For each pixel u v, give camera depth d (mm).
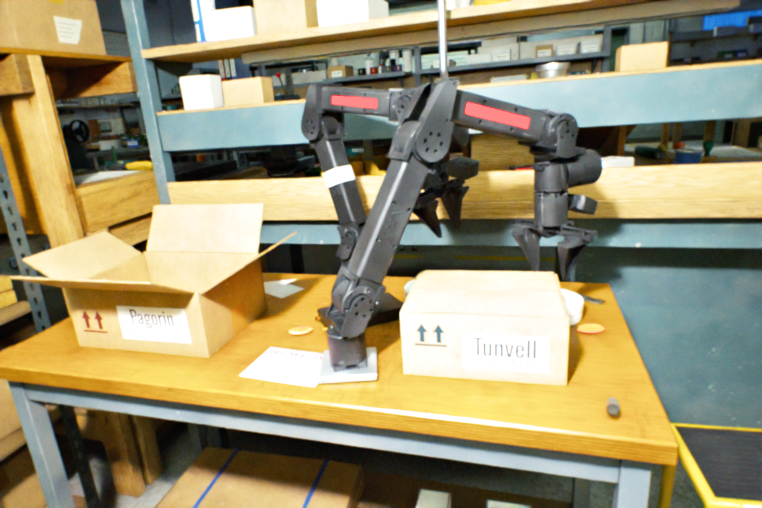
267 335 952
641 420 630
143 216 1631
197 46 1298
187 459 1756
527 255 931
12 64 1189
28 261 956
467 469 1603
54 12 1337
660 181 1072
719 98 1005
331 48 1320
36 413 988
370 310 759
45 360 923
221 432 1733
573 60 3870
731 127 8545
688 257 1277
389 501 1266
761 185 1019
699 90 1011
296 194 1338
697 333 1325
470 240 1269
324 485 1249
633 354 783
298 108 1276
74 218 1350
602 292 1023
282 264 2695
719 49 6508
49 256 993
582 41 3613
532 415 656
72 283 829
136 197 1566
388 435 740
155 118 1403
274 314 1047
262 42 1243
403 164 734
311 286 1192
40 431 997
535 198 873
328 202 1317
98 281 773
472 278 849
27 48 1262
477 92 1137
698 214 1064
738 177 1027
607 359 774
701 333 1322
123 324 917
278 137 1316
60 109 6314
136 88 1559
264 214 1380
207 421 843
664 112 1041
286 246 2686
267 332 965
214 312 892
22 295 3642
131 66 1538
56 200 1325
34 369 895
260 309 1050
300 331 938
